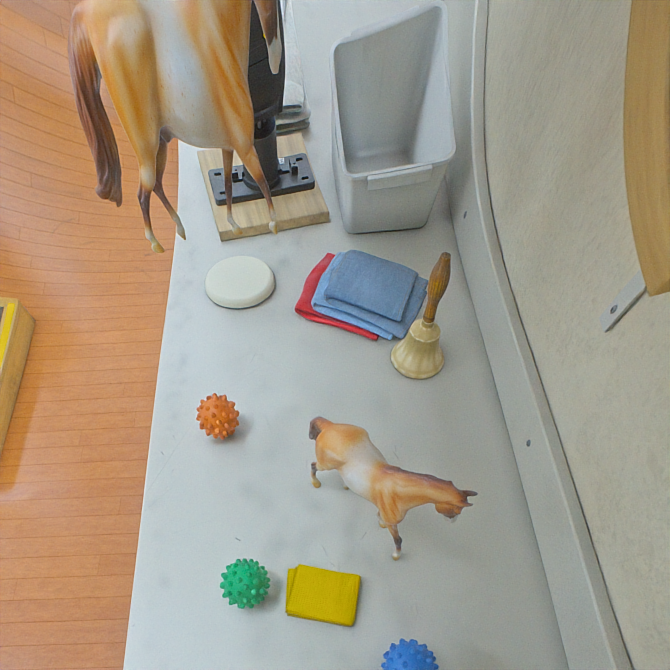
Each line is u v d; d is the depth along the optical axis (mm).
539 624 499
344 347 664
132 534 1491
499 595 513
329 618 491
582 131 512
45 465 1602
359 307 660
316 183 793
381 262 708
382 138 833
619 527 420
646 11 408
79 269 2009
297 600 500
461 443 595
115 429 1660
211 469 583
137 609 510
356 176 679
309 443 598
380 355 657
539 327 543
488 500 561
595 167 481
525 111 624
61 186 2190
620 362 415
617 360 418
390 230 767
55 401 1717
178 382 641
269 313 693
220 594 516
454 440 597
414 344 609
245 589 461
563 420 503
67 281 1979
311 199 777
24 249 2040
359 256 707
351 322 665
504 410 608
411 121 825
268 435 604
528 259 568
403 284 691
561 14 600
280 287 716
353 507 560
